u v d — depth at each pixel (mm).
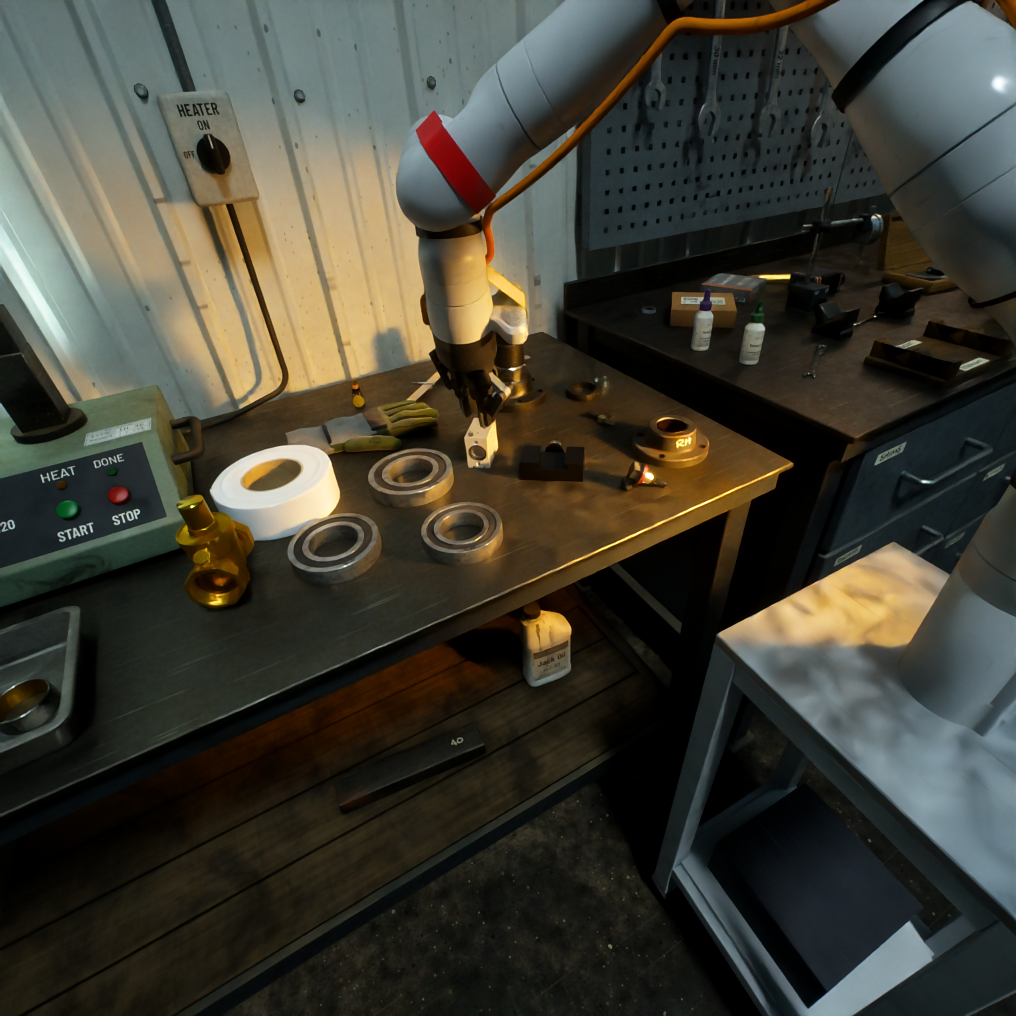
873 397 829
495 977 990
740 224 1462
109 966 875
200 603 577
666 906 1036
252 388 1064
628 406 937
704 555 903
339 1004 974
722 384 918
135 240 862
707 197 1327
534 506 722
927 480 899
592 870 1120
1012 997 929
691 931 1028
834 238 1586
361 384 1082
